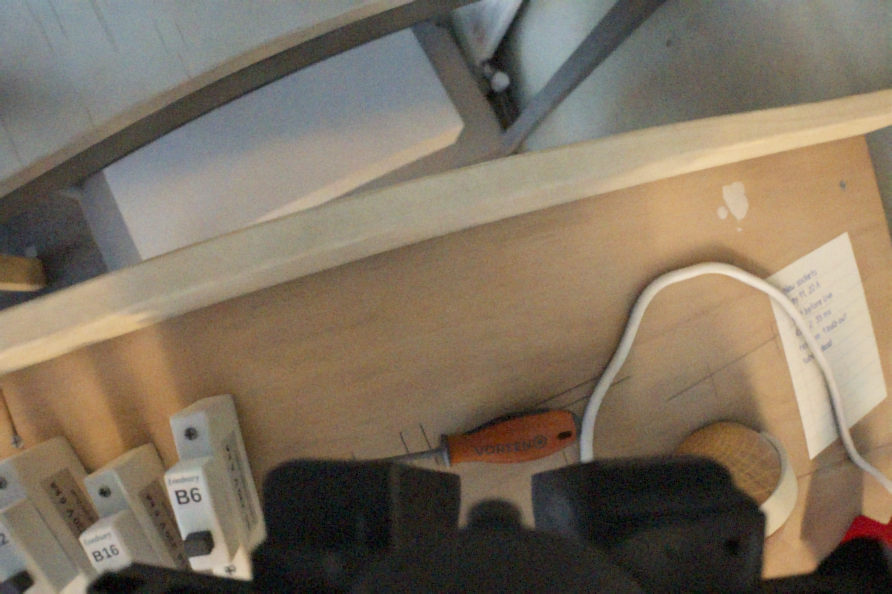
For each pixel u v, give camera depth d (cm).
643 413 27.2
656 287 26.5
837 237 30.5
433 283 24.7
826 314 30.3
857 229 31.1
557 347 26.0
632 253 26.9
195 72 22.1
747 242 28.7
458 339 24.9
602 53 54.5
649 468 8.8
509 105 103.1
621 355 26.1
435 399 24.7
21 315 14.6
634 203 26.9
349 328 23.8
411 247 24.4
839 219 30.6
